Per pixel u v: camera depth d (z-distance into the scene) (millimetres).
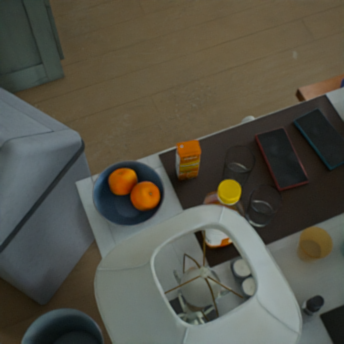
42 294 1693
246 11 2408
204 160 1213
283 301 810
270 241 1127
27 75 2126
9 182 1137
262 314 742
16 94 2185
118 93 2194
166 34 2341
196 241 1127
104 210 1113
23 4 1816
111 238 1127
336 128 1257
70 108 2158
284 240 1131
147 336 753
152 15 2389
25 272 1469
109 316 816
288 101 2189
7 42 1939
